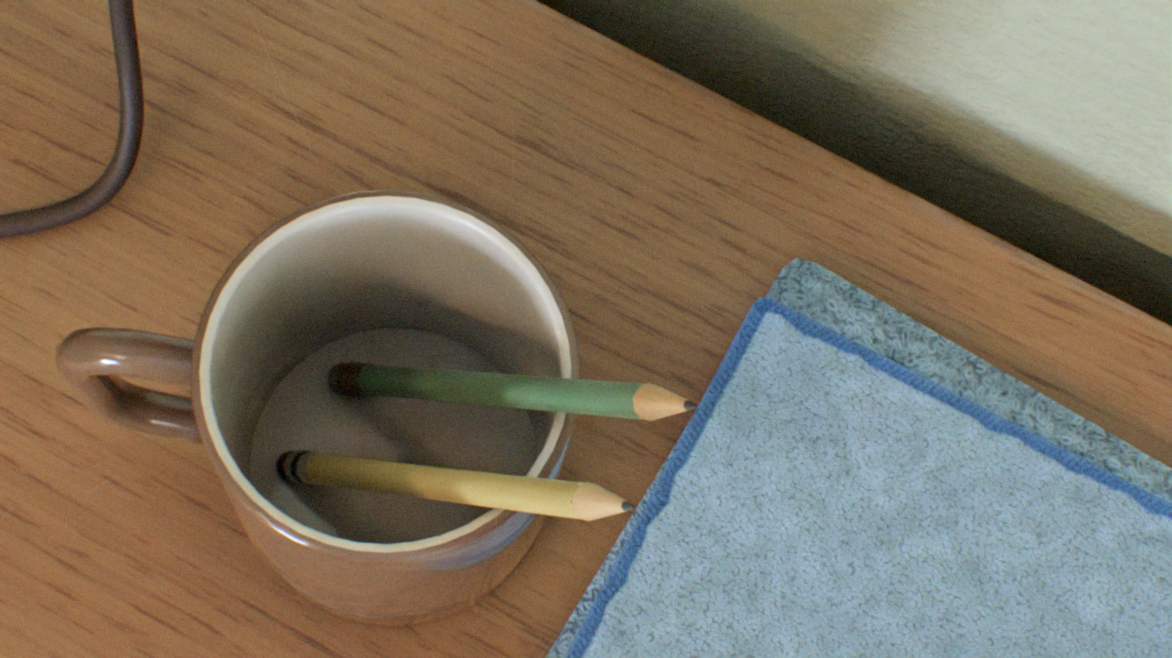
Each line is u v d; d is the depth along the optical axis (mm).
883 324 649
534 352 595
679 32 720
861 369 643
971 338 658
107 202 648
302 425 635
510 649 630
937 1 628
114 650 624
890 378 642
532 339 590
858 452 637
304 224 559
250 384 609
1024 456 639
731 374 640
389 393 608
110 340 560
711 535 629
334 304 616
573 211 661
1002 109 663
